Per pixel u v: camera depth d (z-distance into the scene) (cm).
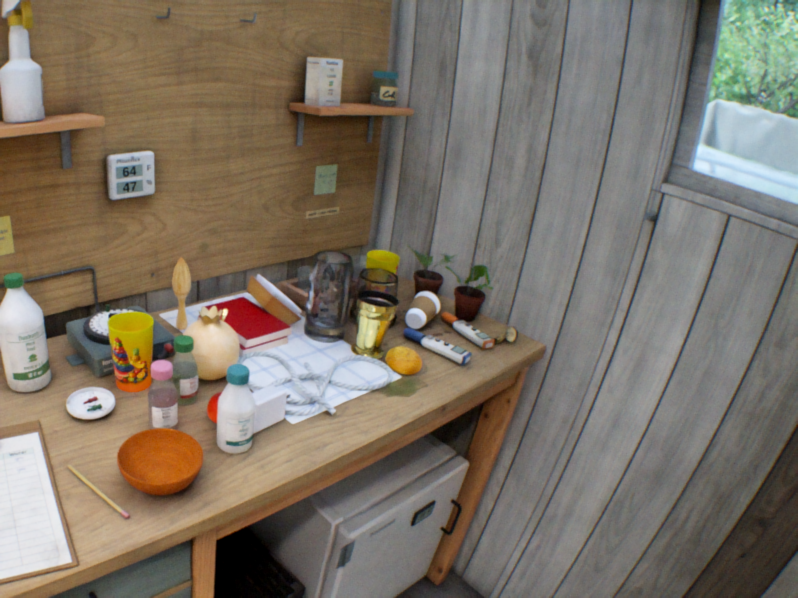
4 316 91.5
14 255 105.3
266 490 77.7
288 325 115.0
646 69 83.5
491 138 119.4
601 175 98.8
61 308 115.6
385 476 131.8
